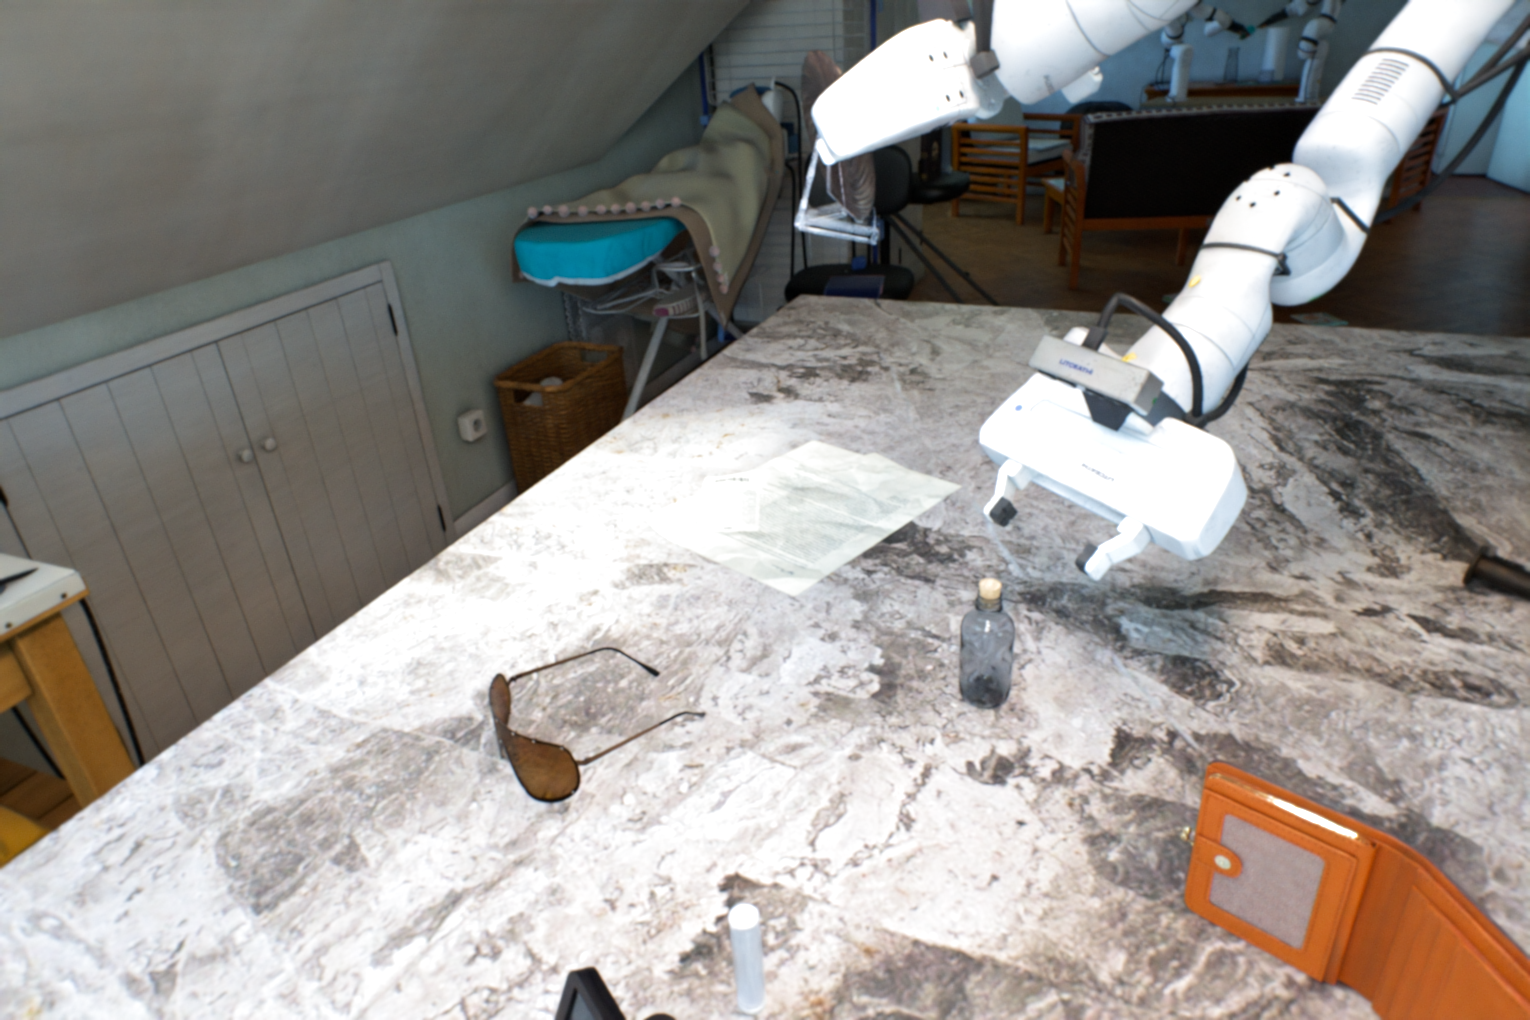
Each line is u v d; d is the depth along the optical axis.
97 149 1.496
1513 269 4.697
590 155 3.160
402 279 2.508
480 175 2.634
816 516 1.014
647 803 0.661
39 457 1.740
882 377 1.373
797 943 0.556
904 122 0.543
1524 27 0.723
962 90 0.560
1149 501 0.656
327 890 0.610
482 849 0.633
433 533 2.728
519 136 2.630
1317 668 0.748
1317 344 1.391
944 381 1.345
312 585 2.353
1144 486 0.664
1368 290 4.529
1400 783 0.638
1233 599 0.837
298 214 2.083
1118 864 0.593
